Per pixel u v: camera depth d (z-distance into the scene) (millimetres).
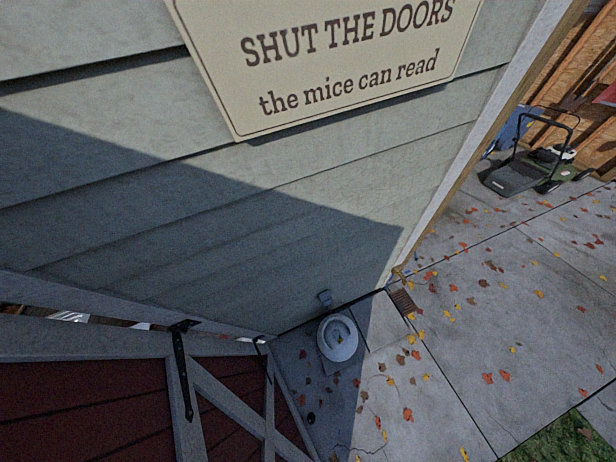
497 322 1454
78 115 216
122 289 457
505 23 322
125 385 462
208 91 243
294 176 390
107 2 168
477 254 1817
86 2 165
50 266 344
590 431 1079
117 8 172
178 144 269
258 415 841
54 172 241
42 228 289
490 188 2333
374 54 263
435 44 284
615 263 1624
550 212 2018
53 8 161
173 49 208
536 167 2106
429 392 1253
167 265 457
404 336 1466
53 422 329
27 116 203
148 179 296
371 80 288
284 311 1126
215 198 359
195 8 178
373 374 1344
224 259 516
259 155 334
